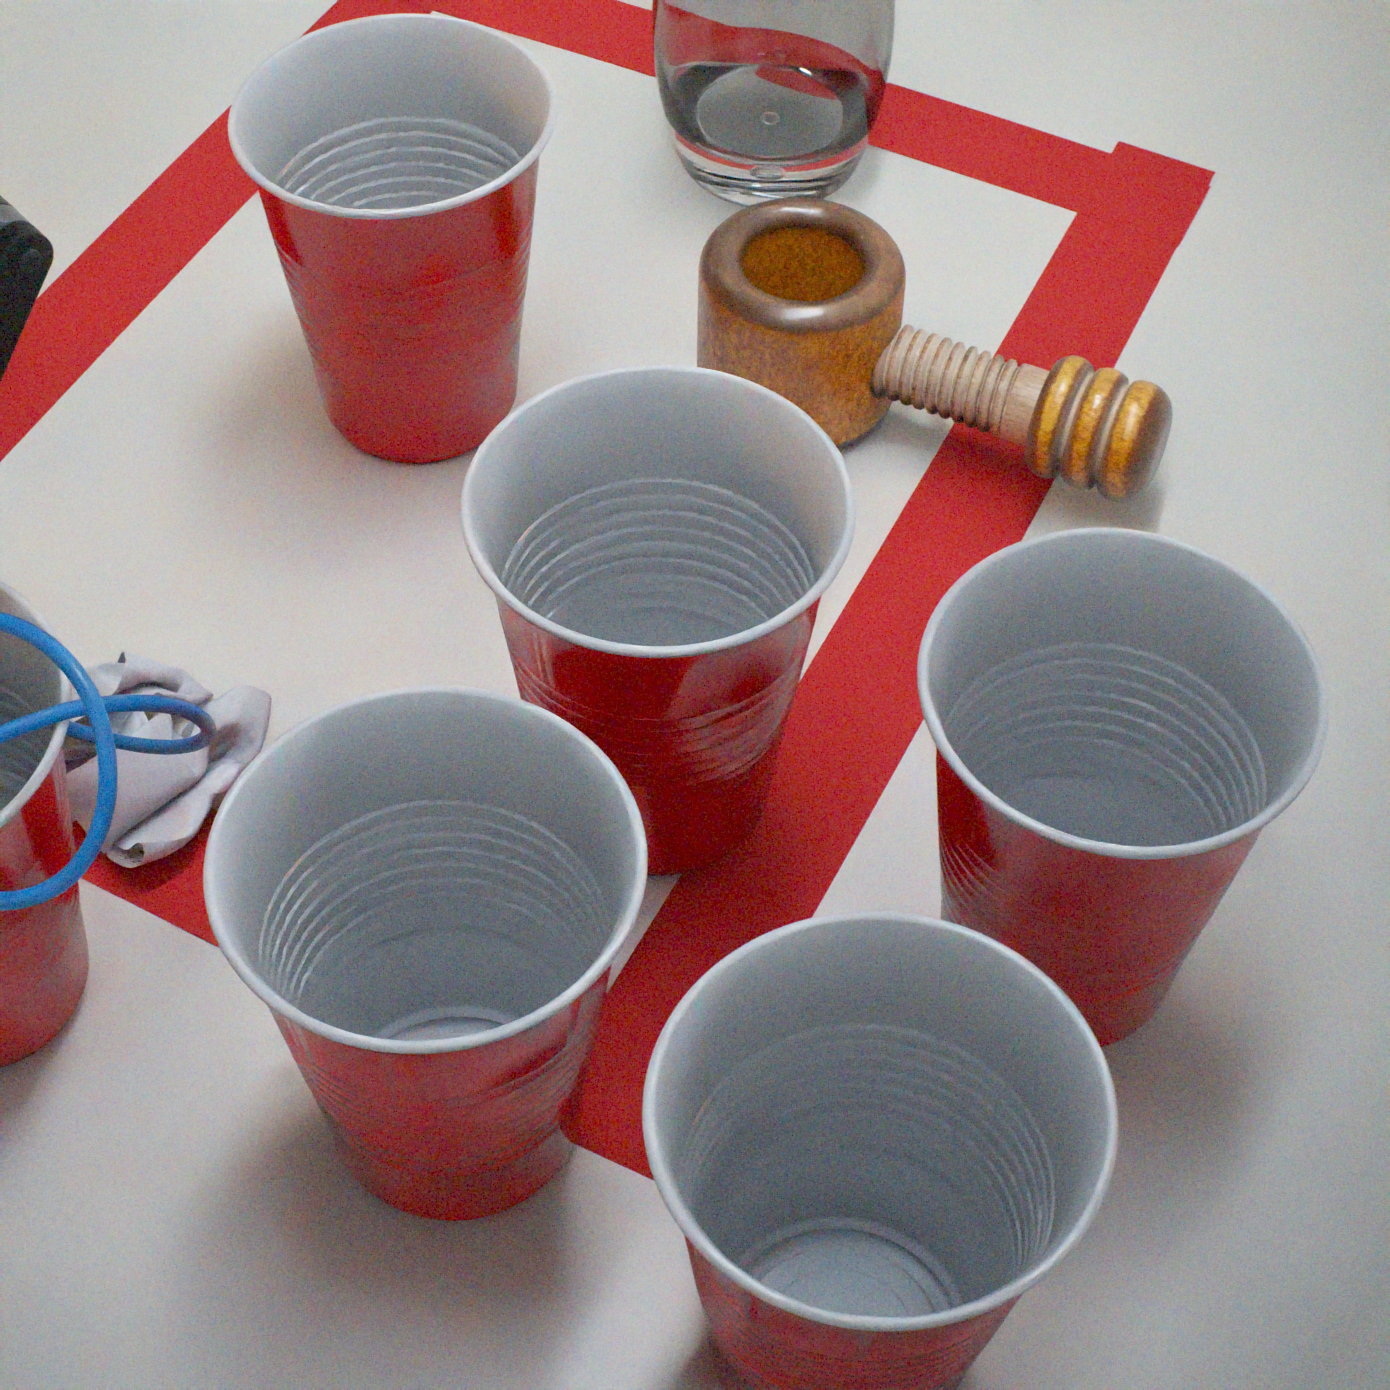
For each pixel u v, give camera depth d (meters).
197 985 0.630
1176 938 0.547
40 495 0.754
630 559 0.645
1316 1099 0.583
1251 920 0.621
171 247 0.829
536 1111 0.533
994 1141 0.514
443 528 0.734
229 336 0.797
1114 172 0.827
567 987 0.582
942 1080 0.518
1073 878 0.519
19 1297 0.572
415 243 0.666
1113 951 0.545
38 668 0.570
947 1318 0.432
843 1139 0.543
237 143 0.676
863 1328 0.432
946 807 0.550
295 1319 0.565
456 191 0.748
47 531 0.743
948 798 0.544
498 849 0.568
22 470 0.762
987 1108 0.511
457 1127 0.524
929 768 0.662
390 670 0.698
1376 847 0.633
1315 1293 0.548
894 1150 0.542
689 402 0.607
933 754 0.665
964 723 0.580
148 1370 0.557
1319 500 0.719
